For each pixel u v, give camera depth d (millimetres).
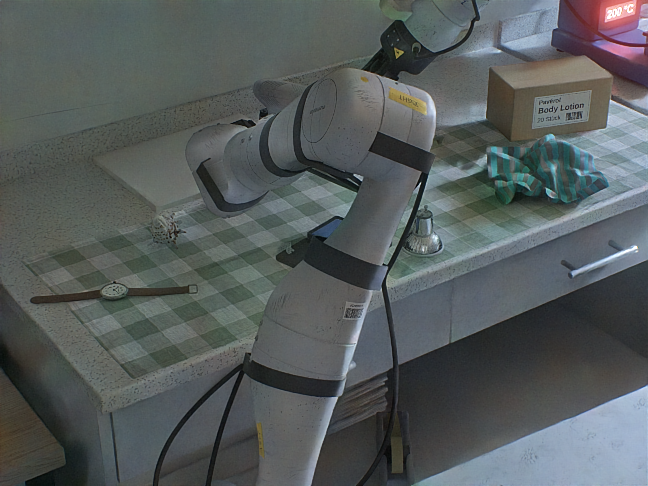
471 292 1904
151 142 2134
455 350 2439
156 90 2148
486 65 2466
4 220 1920
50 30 1984
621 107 2283
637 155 2108
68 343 1629
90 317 1681
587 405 2284
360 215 1127
